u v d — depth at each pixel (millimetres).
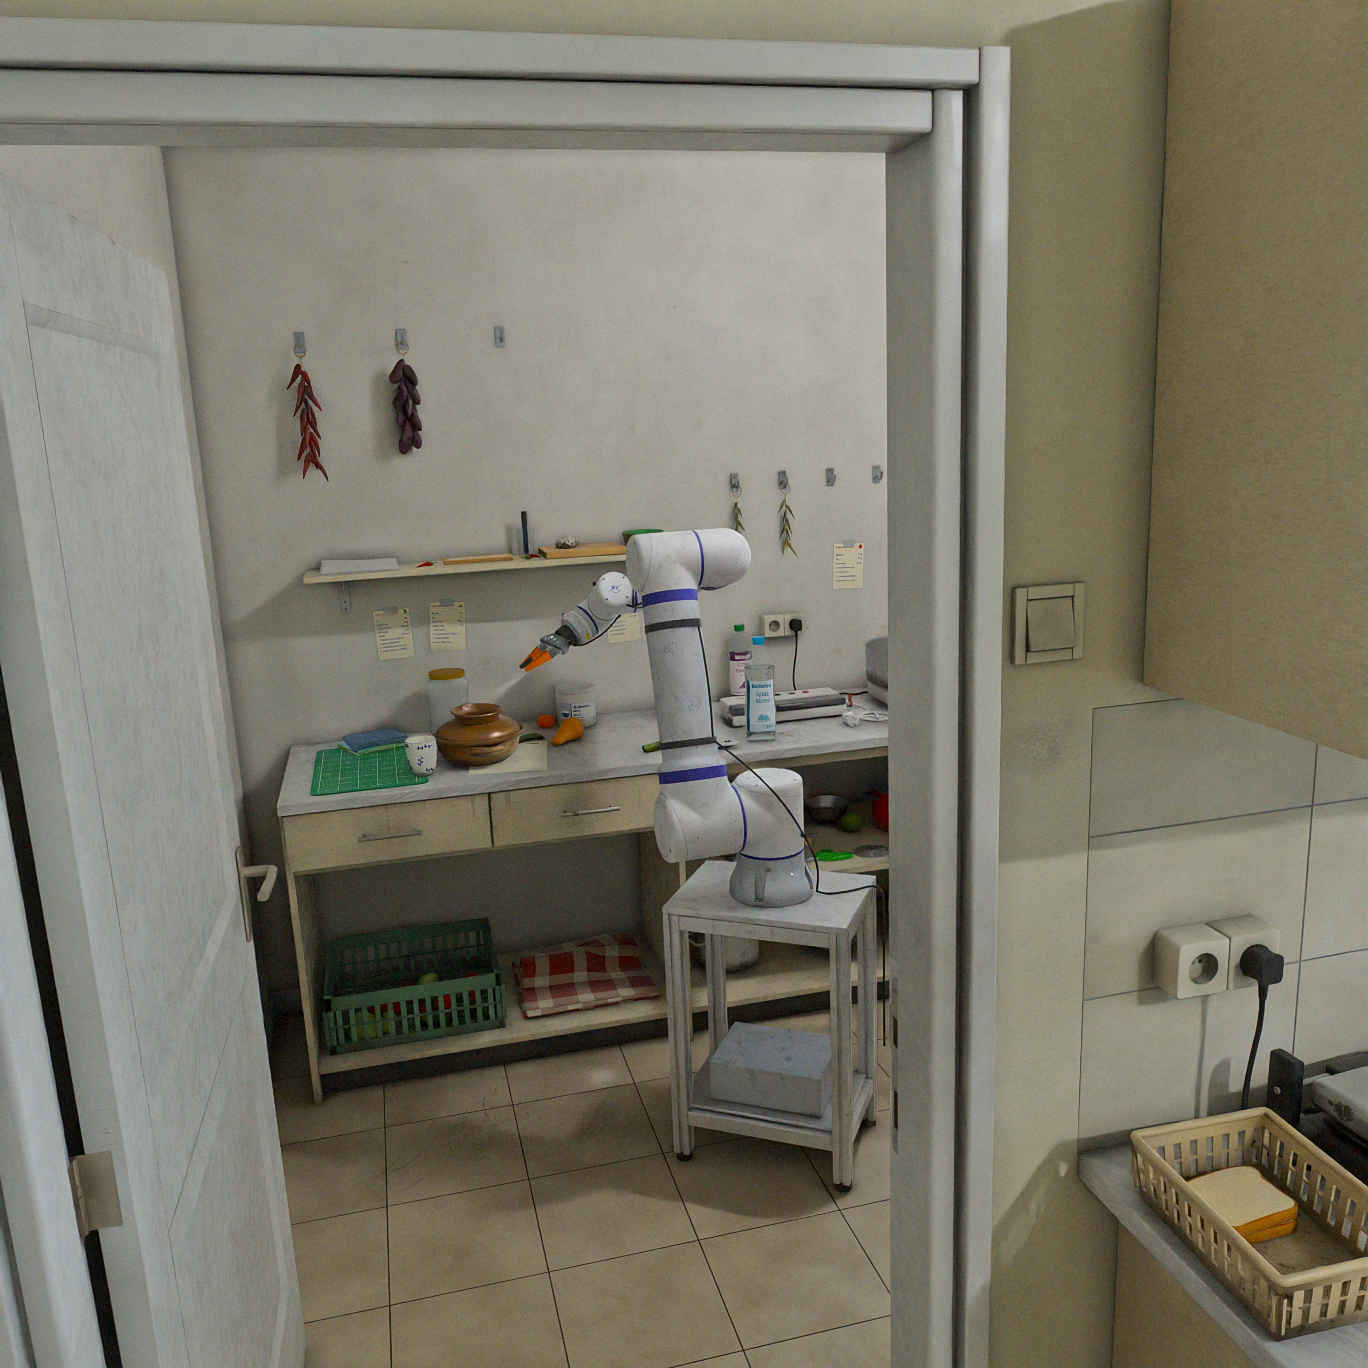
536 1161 2936
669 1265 2557
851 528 3880
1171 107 1176
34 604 1139
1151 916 1381
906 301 1202
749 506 3779
